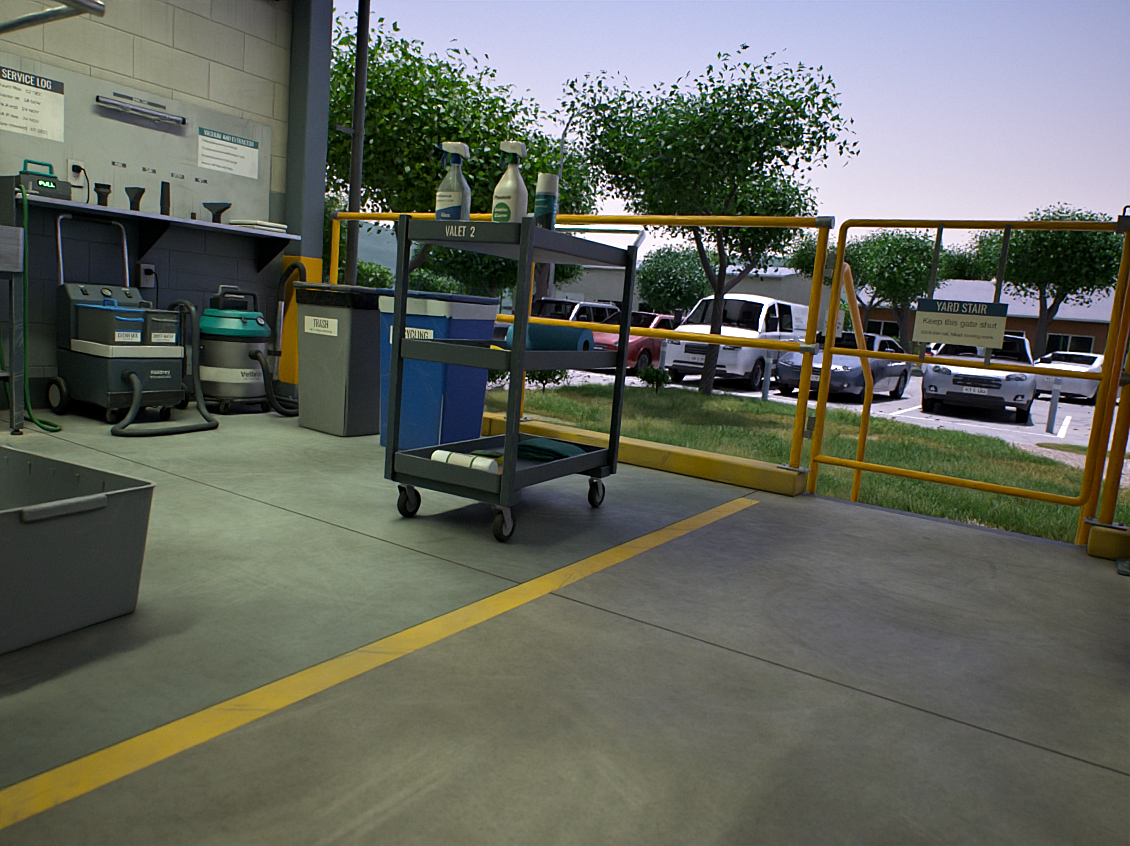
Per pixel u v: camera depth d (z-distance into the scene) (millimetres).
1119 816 1185
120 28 3831
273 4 4477
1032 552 2701
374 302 3710
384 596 1801
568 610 1813
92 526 1477
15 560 1361
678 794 1144
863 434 4080
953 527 2969
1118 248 41742
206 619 1597
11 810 989
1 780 1046
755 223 3339
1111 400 2812
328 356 3728
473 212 11592
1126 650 1865
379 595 1804
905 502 6275
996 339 2882
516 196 2199
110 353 3461
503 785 1130
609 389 12979
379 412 3867
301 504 2508
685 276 36998
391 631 1616
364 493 2715
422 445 3466
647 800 1124
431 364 3390
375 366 3794
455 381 3430
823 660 1658
